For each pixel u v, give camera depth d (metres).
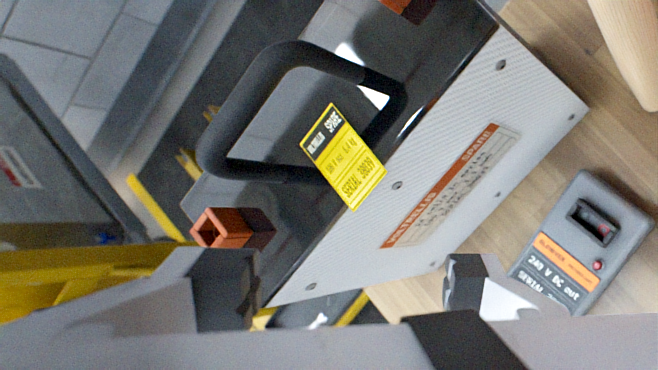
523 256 0.345
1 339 0.066
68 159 1.012
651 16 0.204
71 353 0.058
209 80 1.615
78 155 1.021
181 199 1.689
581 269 0.332
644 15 0.194
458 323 0.080
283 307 1.409
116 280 0.975
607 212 0.325
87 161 1.025
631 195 0.353
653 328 0.096
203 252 0.098
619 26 0.186
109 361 0.057
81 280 0.854
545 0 0.364
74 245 0.958
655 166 0.347
